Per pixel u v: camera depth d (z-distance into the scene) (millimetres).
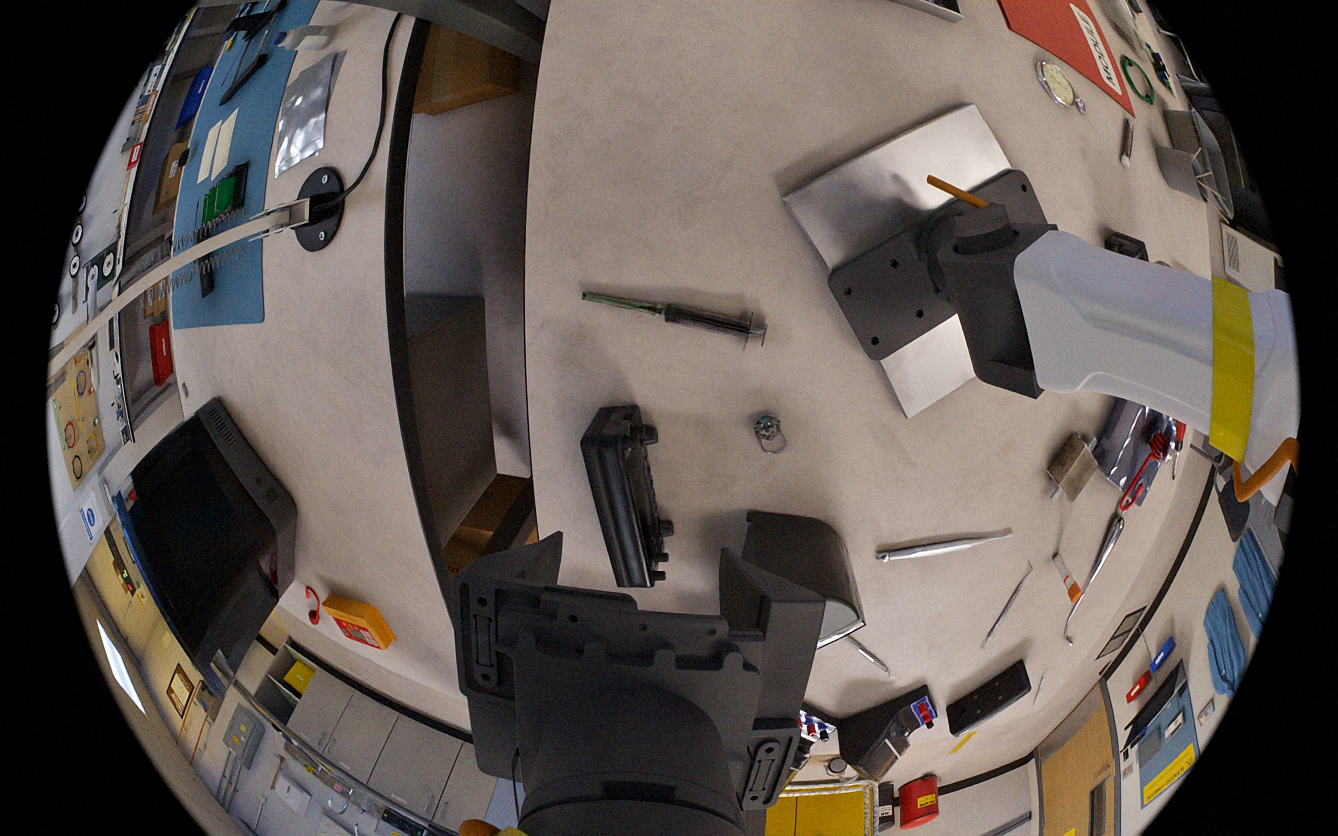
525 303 377
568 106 310
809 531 403
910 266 306
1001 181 265
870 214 305
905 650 487
